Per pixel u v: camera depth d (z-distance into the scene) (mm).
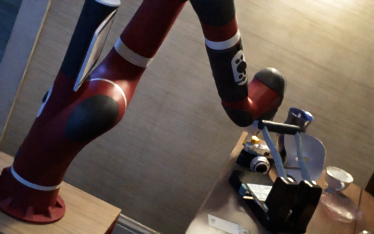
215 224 2290
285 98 3122
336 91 3072
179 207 3344
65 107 2280
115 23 3192
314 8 3007
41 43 3283
